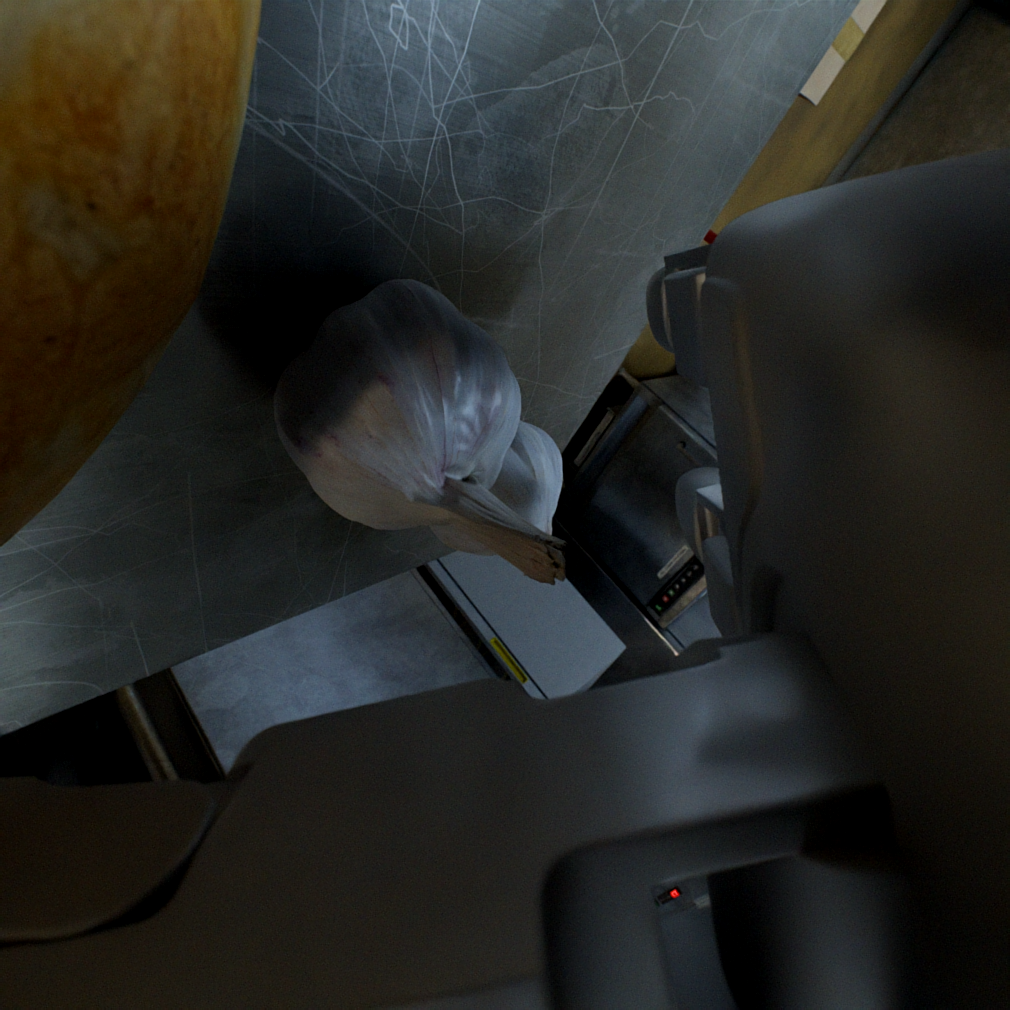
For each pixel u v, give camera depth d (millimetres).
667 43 142
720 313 61
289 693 1172
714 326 64
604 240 184
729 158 198
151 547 149
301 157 104
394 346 114
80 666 164
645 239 200
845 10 181
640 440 2508
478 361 123
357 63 99
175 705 1127
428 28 103
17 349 56
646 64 143
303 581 213
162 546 151
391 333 114
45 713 169
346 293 132
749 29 158
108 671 174
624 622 2751
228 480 150
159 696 1182
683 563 2495
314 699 1186
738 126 188
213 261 107
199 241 62
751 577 54
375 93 105
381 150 113
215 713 1086
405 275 140
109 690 182
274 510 172
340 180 112
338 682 1234
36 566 130
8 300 52
